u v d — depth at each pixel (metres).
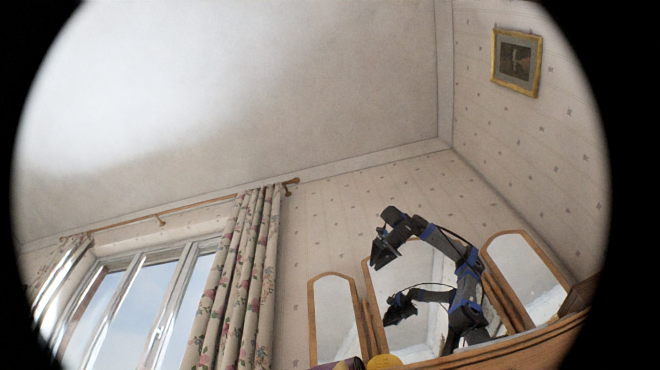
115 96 1.710
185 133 1.908
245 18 1.492
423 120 1.918
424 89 1.782
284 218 1.810
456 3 1.350
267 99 1.791
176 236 2.115
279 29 1.538
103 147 1.932
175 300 1.633
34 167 1.985
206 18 1.476
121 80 1.650
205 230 2.086
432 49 1.625
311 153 2.048
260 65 1.659
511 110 1.182
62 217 2.333
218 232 2.080
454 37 1.498
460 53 1.490
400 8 1.482
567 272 0.985
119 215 2.342
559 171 0.960
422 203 1.580
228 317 1.141
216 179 2.155
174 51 1.574
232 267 1.379
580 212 0.877
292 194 2.024
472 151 1.672
